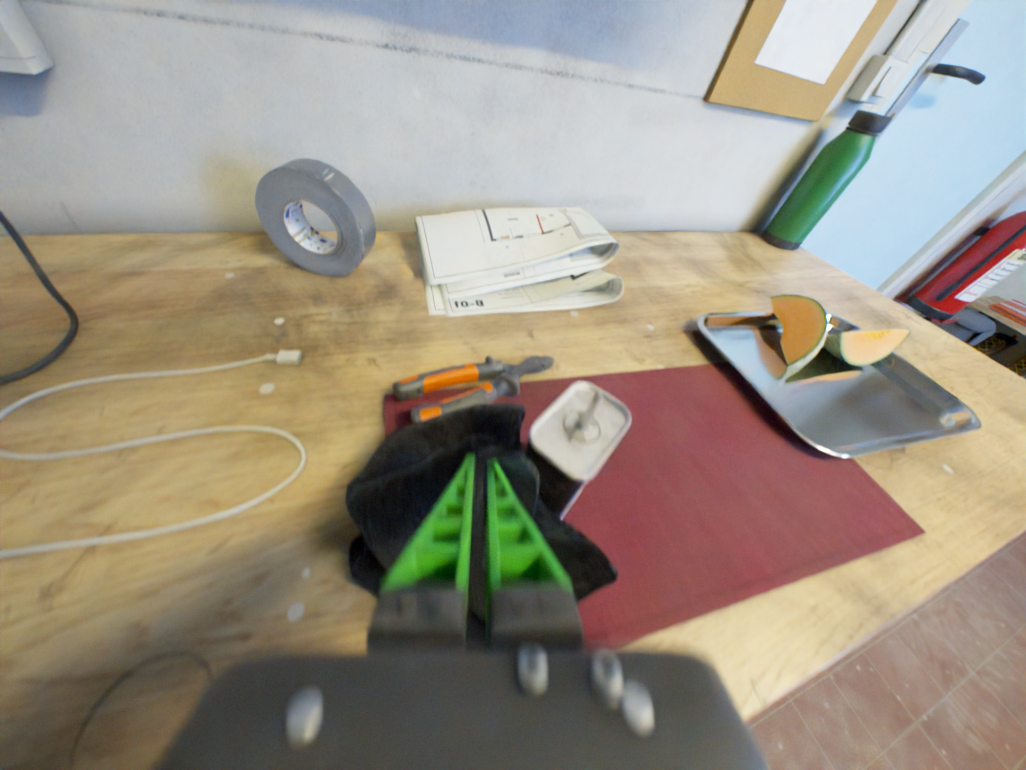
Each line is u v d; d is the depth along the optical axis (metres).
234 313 0.399
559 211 0.553
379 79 0.454
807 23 0.550
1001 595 1.081
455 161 0.556
